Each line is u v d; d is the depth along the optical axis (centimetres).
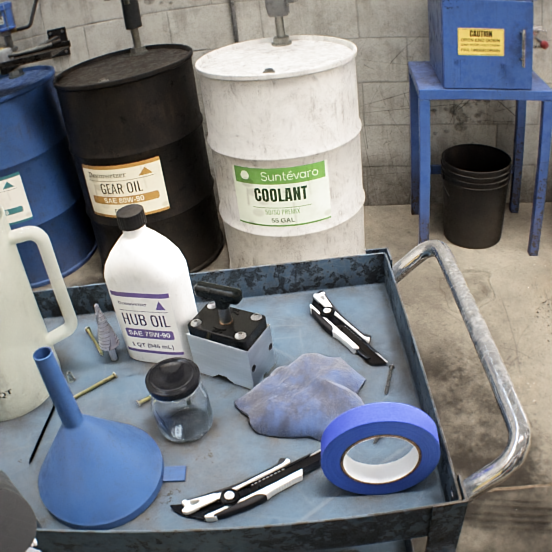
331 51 204.1
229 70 195.5
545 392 175.6
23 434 74.2
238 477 66.3
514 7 181.1
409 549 87.5
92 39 250.1
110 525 60.9
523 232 252.8
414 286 229.6
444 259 80.8
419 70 224.4
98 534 55.1
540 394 175.3
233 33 242.2
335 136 198.7
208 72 189.9
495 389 60.8
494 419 170.3
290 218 209.5
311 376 74.2
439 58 204.8
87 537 55.5
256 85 183.3
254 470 66.9
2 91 228.3
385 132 263.3
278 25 215.5
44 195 241.9
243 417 74.0
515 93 199.3
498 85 198.6
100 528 60.8
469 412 174.2
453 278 77.1
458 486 55.2
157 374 69.2
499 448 161.0
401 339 82.4
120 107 206.0
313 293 93.7
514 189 260.4
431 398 65.5
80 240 266.0
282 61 198.1
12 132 221.2
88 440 61.3
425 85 207.5
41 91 226.3
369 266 92.0
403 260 88.5
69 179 253.4
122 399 78.6
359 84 251.8
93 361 85.6
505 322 205.7
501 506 144.6
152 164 221.1
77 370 84.2
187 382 67.5
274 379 75.4
